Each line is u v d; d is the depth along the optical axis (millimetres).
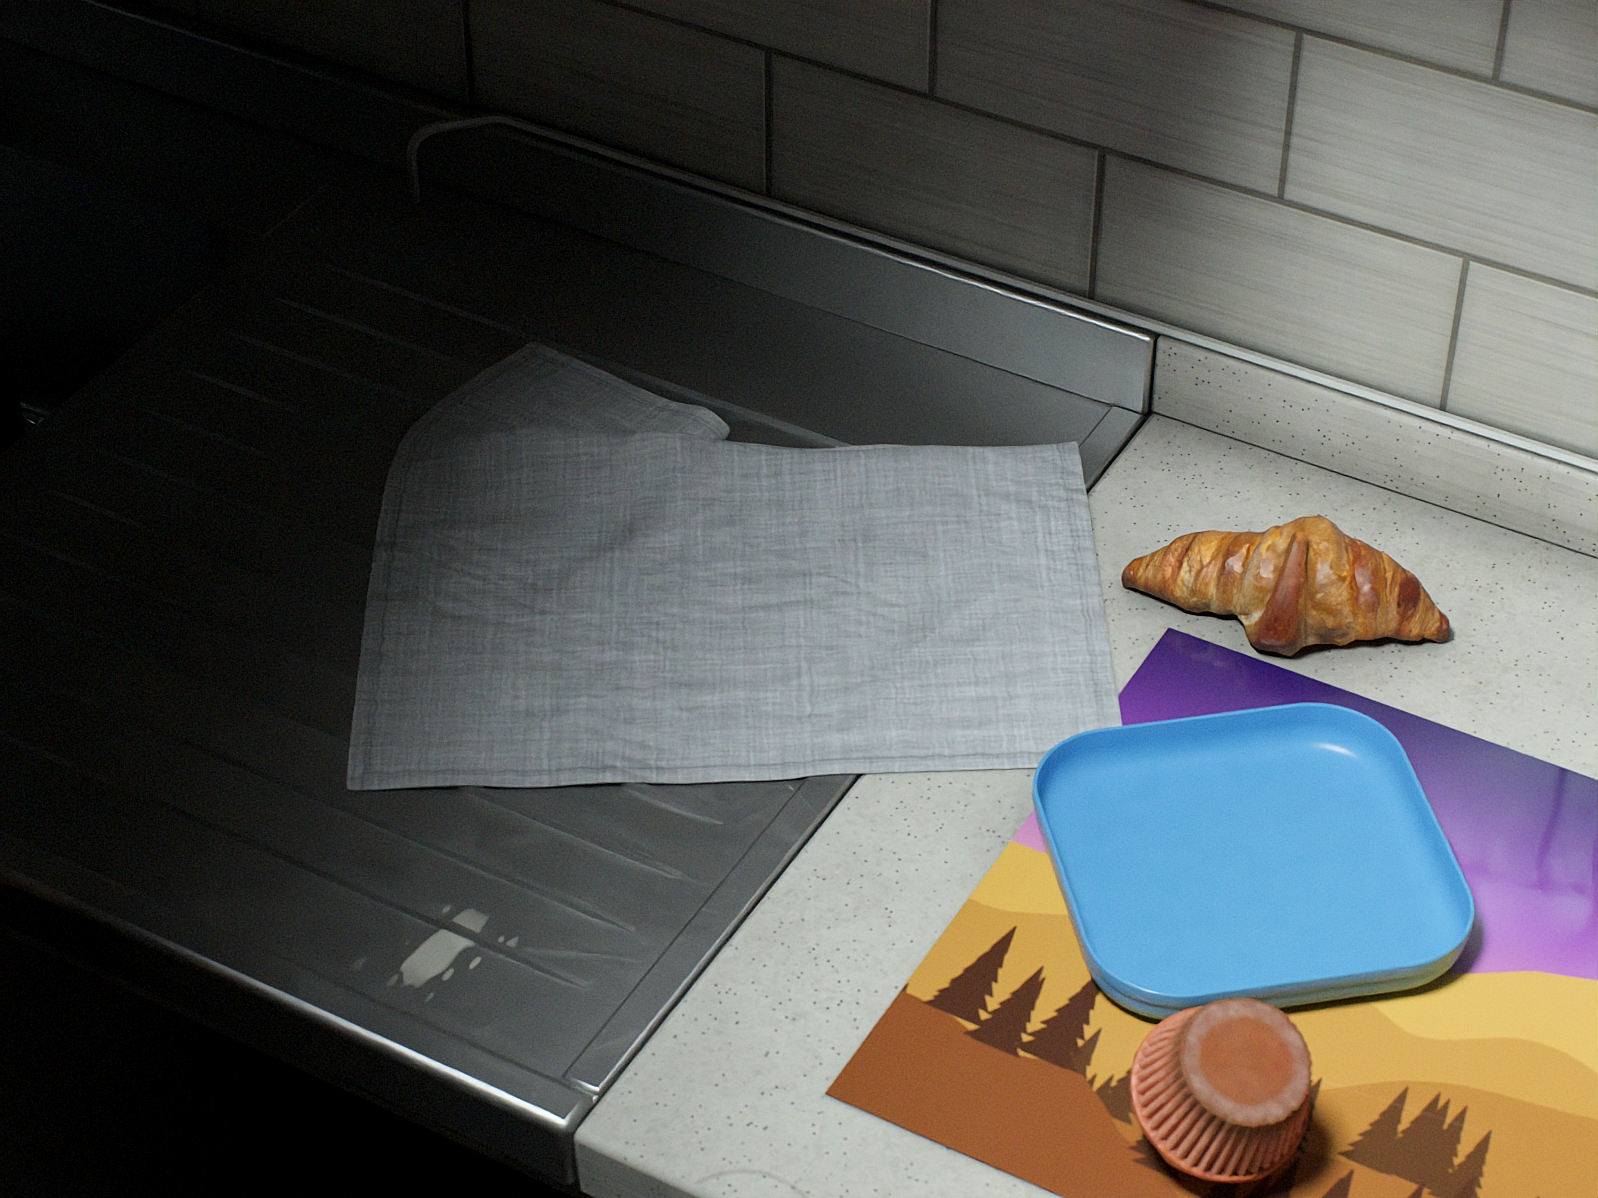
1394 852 1514
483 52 1886
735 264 1864
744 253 1856
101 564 1680
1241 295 1709
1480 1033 1432
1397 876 1502
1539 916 1486
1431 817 1499
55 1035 1862
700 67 1808
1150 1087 1348
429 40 1902
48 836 1533
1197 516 1707
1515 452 1668
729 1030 1437
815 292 1845
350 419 1777
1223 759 1560
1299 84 1616
